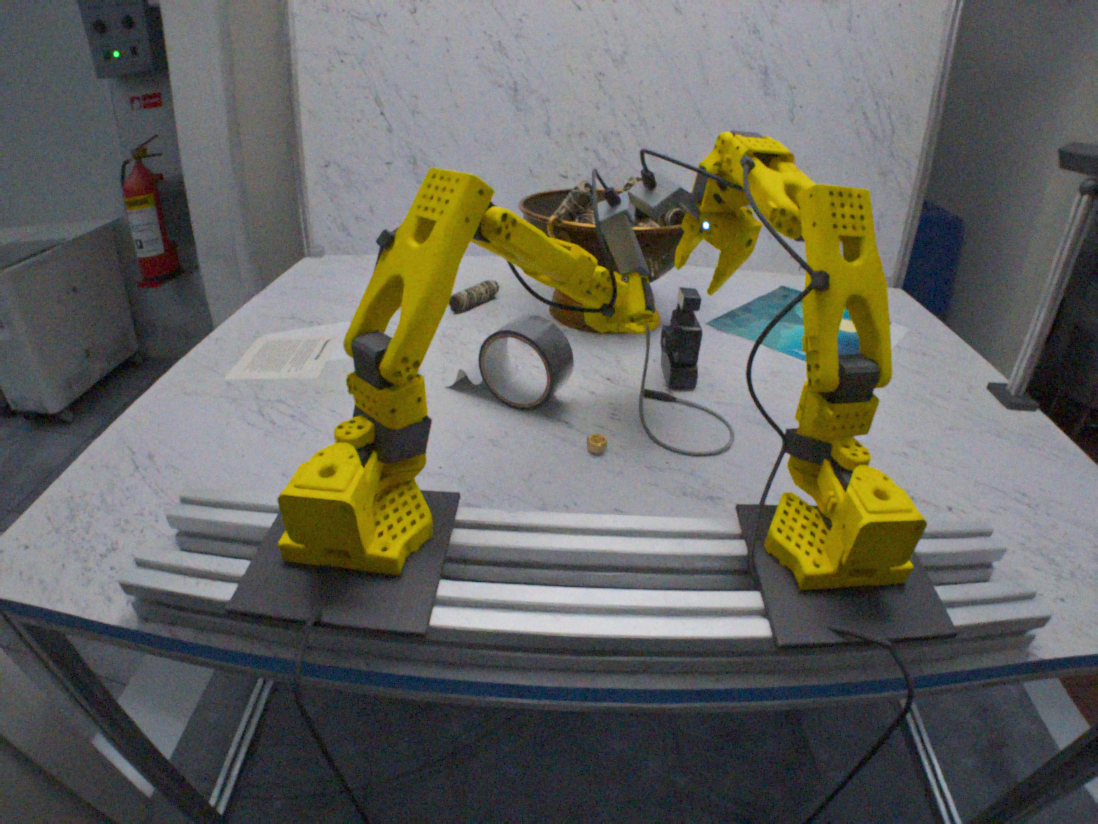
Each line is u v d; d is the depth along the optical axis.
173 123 1.865
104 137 1.889
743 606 0.370
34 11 1.639
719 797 0.977
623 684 0.364
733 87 0.927
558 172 1.026
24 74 1.755
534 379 0.705
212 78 1.074
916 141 0.945
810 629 0.345
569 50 0.909
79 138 1.889
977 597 0.367
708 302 0.947
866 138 0.953
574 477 0.548
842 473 0.383
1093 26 0.995
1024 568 0.440
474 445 0.586
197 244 1.303
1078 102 1.036
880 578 0.369
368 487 0.368
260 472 0.535
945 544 0.416
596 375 0.718
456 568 0.429
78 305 1.903
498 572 0.429
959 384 0.743
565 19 0.880
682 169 1.012
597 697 0.368
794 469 0.435
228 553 0.436
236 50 1.011
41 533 0.435
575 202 0.778
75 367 1.927
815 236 0.372
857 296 0.372
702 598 0.376
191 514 0.421
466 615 0.360
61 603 0.374
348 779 0.983
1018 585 0.373
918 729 0.863
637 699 0.369
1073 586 0.417
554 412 0.643
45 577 0.393
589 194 0.774
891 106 0.916
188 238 1.609
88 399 2.103
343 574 0.375
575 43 0.902
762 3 0.843
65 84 1.773
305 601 0.353
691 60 0.907
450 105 0.965
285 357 0.736
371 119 0.978
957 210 1.563
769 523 0.431
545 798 0.981
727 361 0.765
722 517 0.505
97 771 0.744
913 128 0.933
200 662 0.398
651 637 0.350
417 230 0.377
